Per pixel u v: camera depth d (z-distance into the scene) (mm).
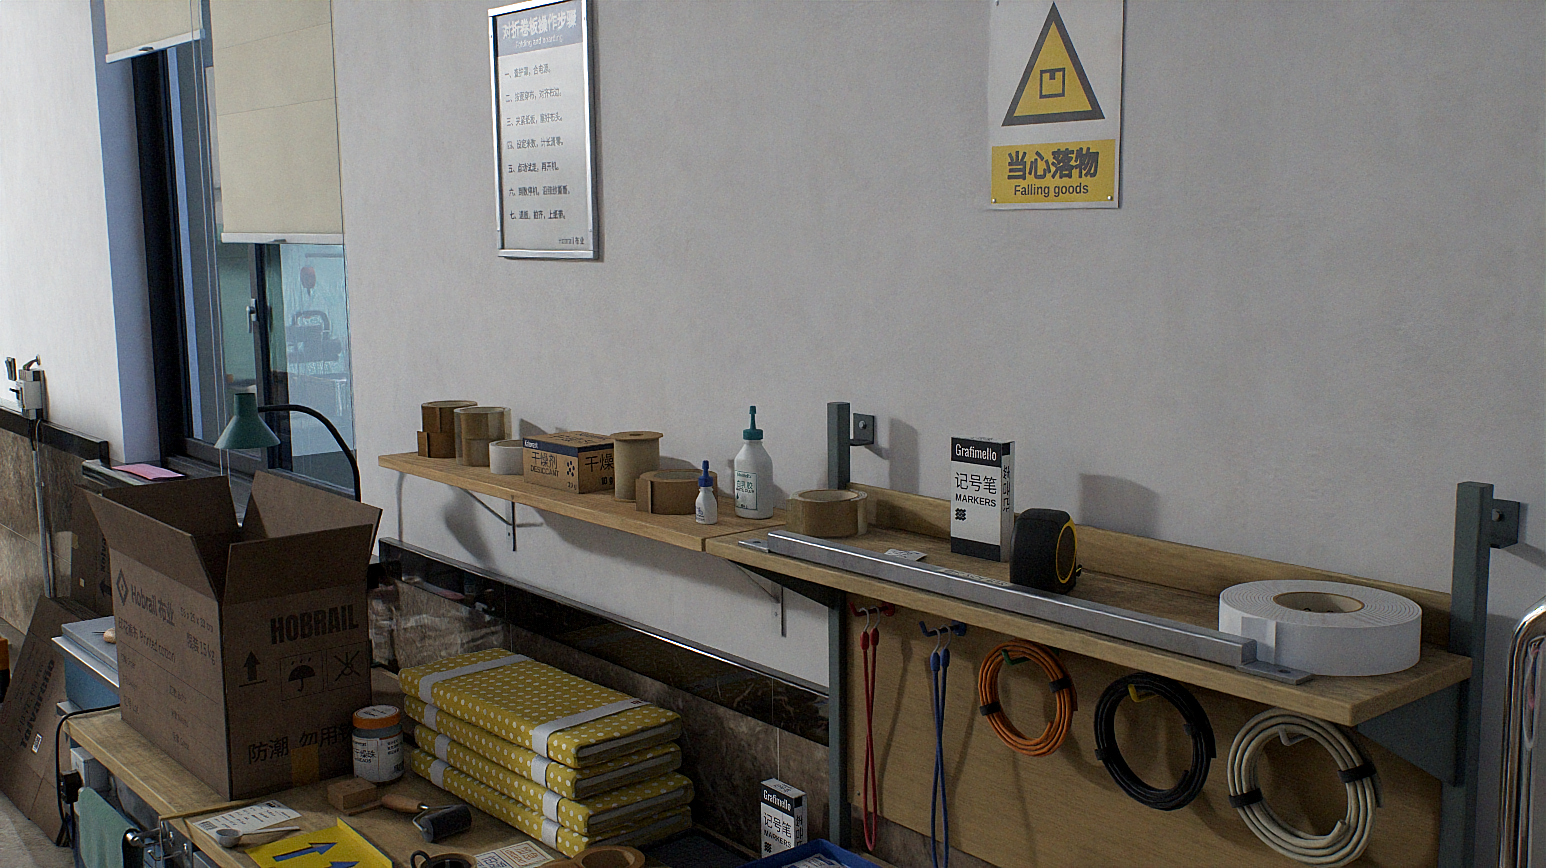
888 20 1991
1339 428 1554
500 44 2737
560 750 2284
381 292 3227
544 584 2822
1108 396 1775
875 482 2098
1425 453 1487
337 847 2363
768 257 2228
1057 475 1846
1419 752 1381
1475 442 1449
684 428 2432
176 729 2734
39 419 5363
